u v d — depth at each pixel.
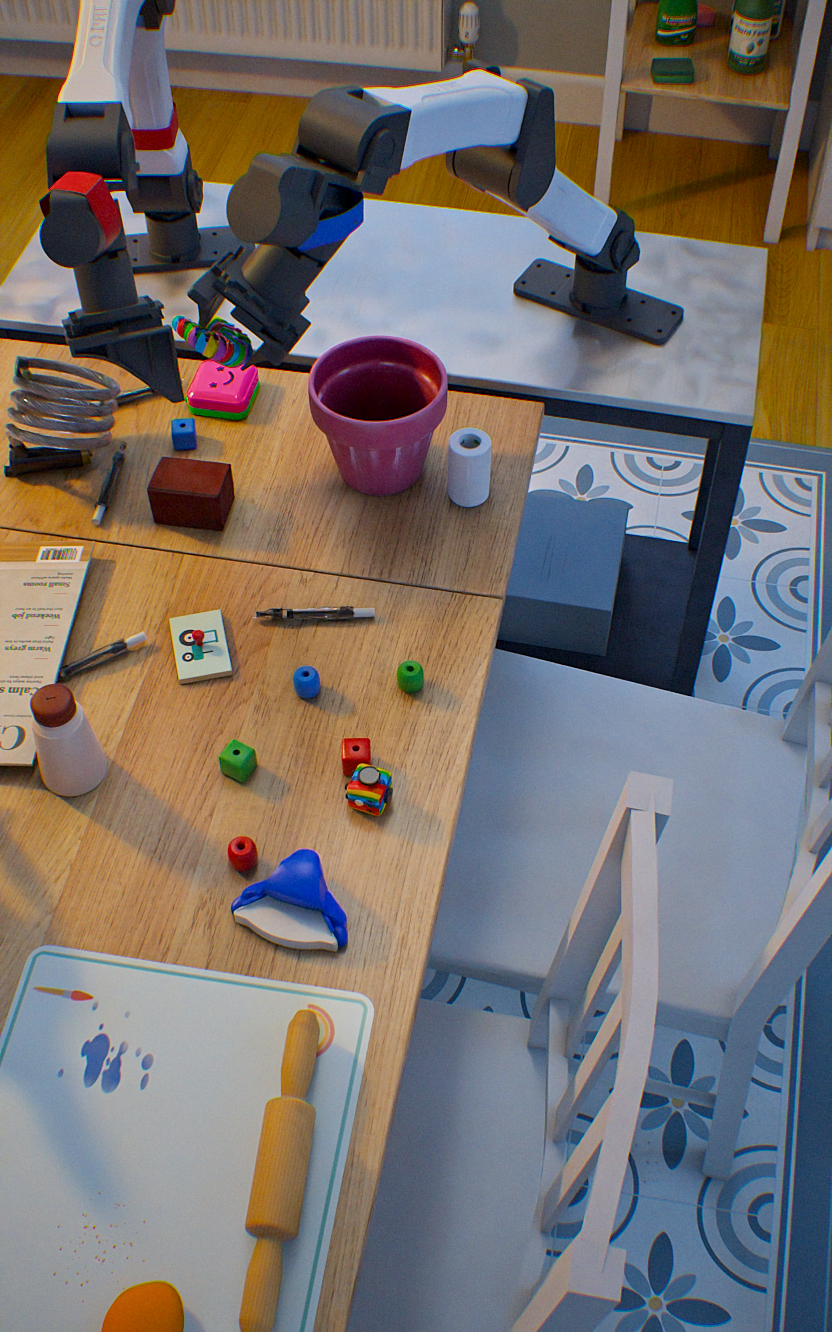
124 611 1.483
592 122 3.373
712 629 2.432
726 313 1.754
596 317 1.734
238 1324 1.055
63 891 1.285
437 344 1.720
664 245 1.839
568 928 1.346
